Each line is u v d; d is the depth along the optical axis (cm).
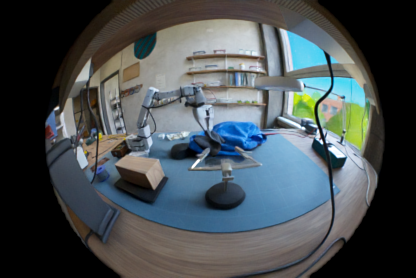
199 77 165.1
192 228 12.3
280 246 7.0
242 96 174.9
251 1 5.4
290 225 10.0
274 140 42.4
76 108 217.1
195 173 26.1
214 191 18.5
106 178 19.0
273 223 11.5
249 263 5.8
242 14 9.8
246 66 153.2
